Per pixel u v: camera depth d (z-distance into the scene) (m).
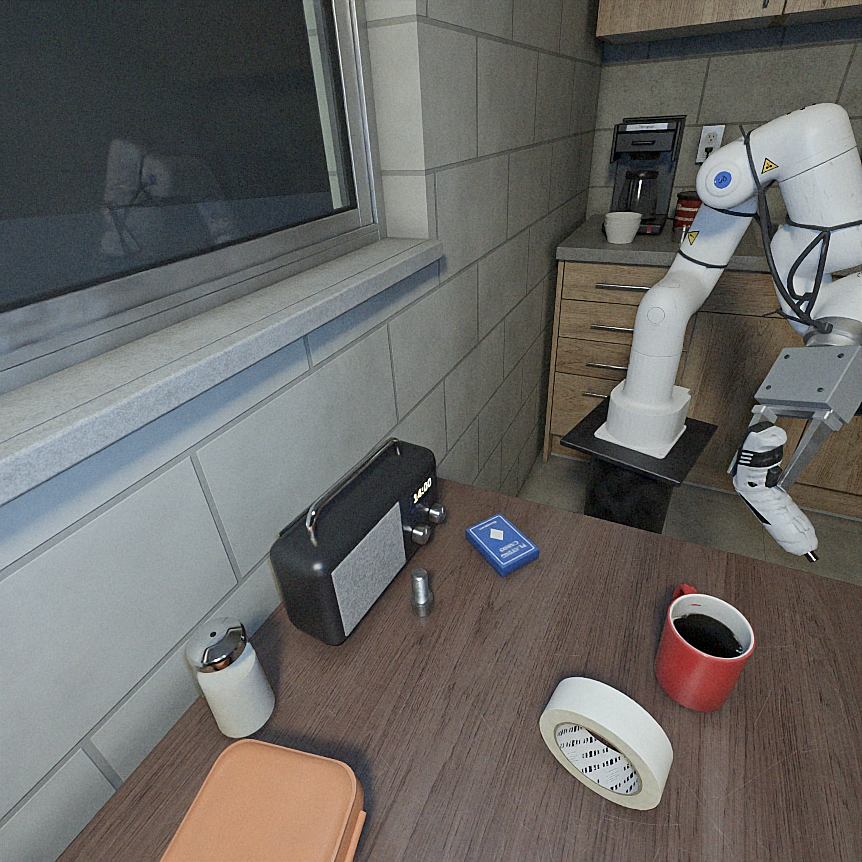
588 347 1.824
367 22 0.769
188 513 0.533
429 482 0.697
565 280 1.740
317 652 0.610
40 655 0.423
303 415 0.676
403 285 0.852
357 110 0.799
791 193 0.632
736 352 1.619
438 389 1.072
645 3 1.487
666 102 1.840
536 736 0.516
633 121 1.787
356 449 0.816
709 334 1.627
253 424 0.594
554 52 1.340
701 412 1.764
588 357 1.843
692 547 0.724
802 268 0.668
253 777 0.430
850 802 0.458
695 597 0.541
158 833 0.463
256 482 0.618
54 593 0.423
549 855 0.435
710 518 1.826
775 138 0.614
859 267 1.349
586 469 2.107
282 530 0.562
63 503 0.416
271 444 0.629
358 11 0.747
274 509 0.659
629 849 0.436
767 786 0.471
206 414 0.529
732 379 1.665
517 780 0.484
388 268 0.744
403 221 0.905
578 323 1.796
